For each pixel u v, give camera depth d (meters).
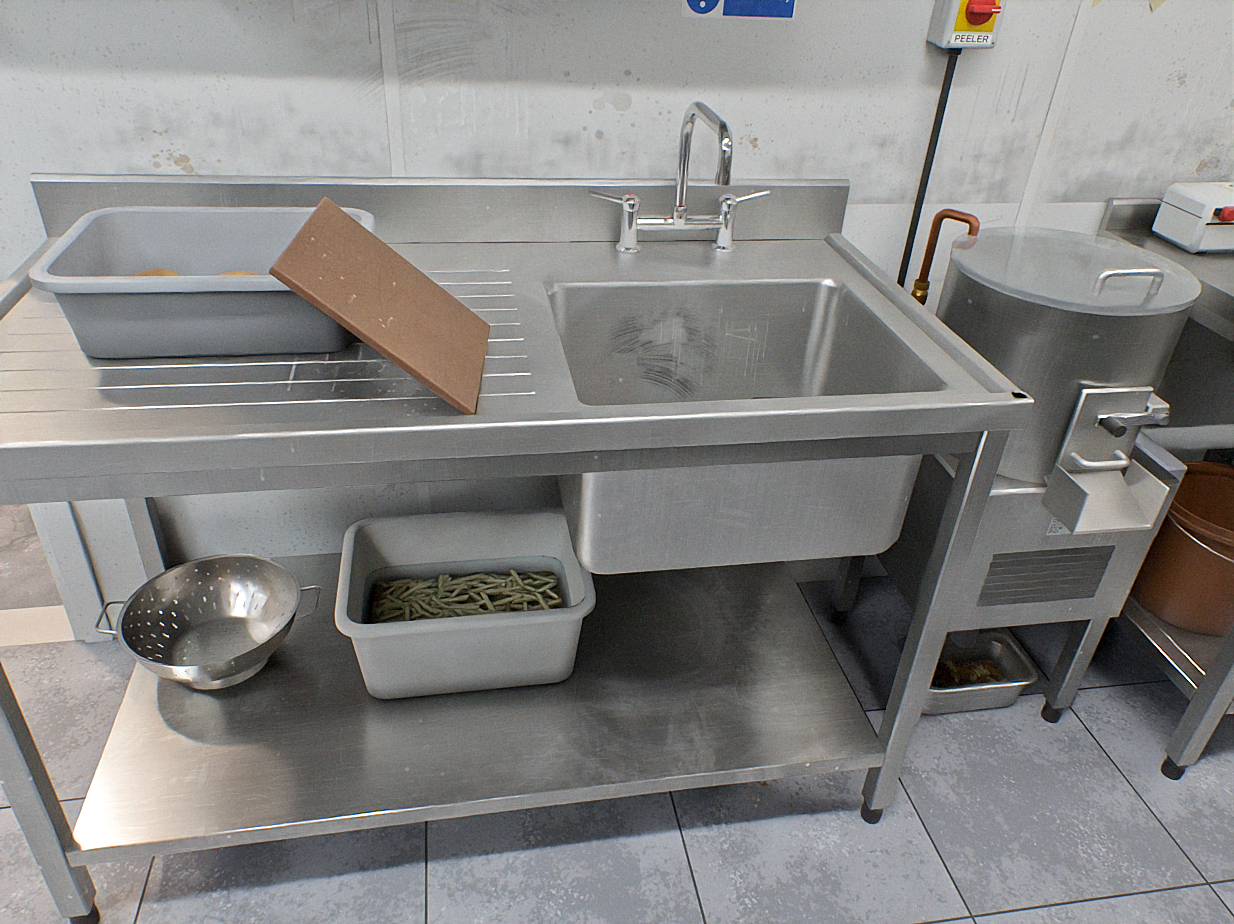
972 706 1.931
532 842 1.627
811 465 1.282
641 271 1.576
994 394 1.222
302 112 1.508
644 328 1.585
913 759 1.830
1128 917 1.573
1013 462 1.561
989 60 1.667
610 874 1.583
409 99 1.526
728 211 1.644
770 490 1.294
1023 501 1.557
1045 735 1.904
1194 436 2.258
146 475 1.060
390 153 1.563
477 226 1.638
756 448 1.196
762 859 1.624
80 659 1.941
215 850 1.585
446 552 1.795
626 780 1.508
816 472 1.291
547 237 1.672
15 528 2.300
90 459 1.018
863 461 1.295
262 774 1.483
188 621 1.726
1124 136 1.796
